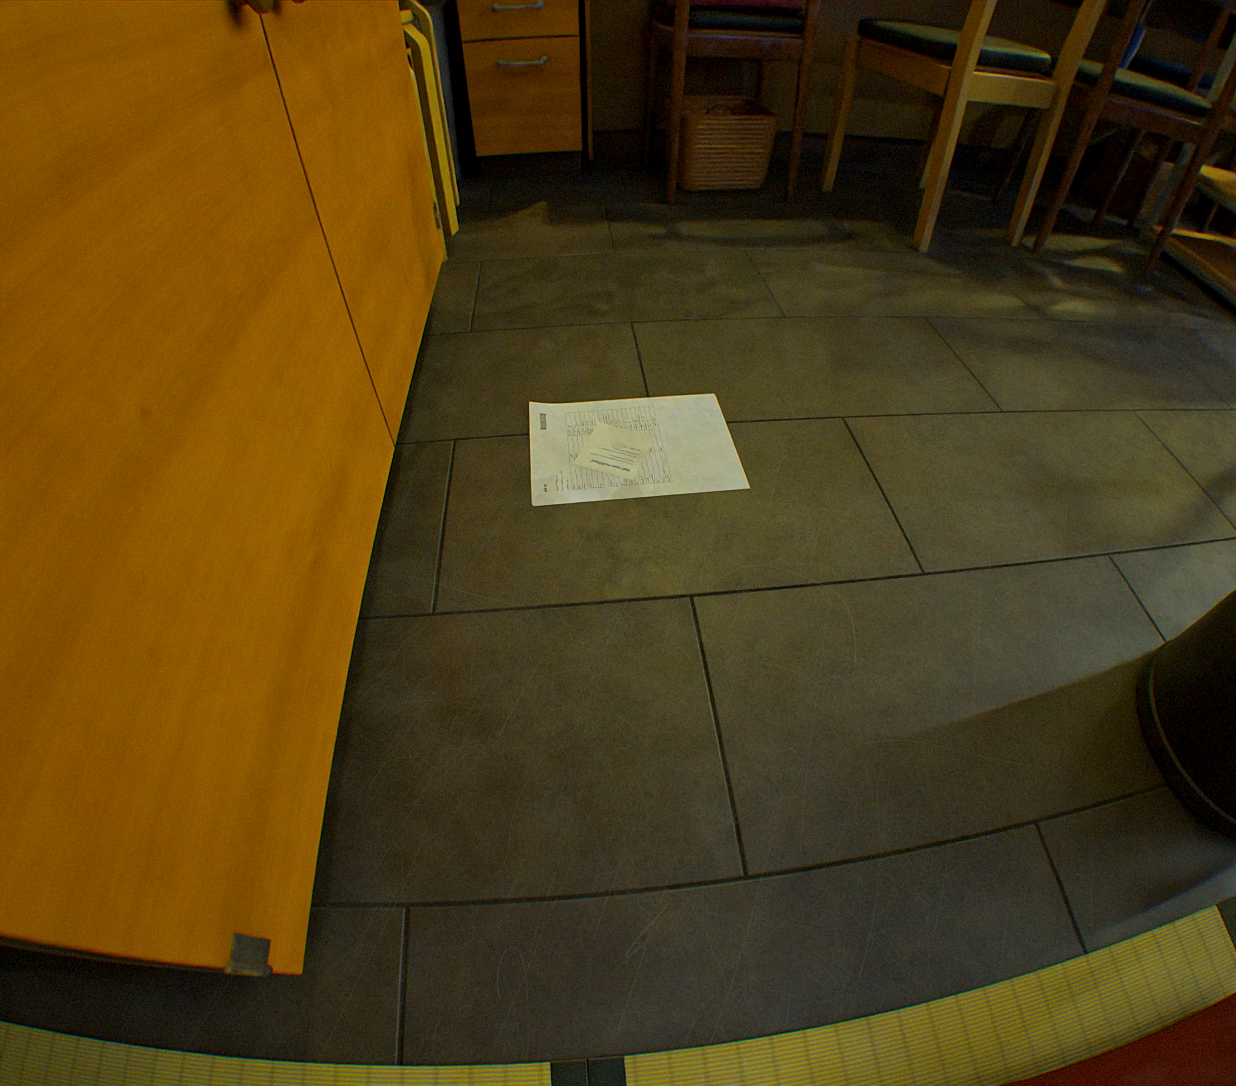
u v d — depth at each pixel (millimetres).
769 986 420
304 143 460
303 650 433
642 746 557
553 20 1262
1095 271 1284
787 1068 377
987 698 576
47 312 204
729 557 706
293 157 440
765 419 875
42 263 200
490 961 436
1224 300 1241
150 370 274
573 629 644
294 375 446
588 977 428
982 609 649
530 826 509
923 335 1041
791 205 1462
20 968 396
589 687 598
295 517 437
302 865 387
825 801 517
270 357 407
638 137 1665
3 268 180
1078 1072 330
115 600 241
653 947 442
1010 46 1061
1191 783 473
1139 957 397
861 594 667
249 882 318
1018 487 779
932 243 1330
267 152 395
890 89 1563
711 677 604
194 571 305
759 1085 370
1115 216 1589
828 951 434
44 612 199
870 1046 382
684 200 1472
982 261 1275
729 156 1439
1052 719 556
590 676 606
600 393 919
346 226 566
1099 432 863
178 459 296
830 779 530
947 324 1071
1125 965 395
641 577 688
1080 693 572
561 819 513
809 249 1278
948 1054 372
